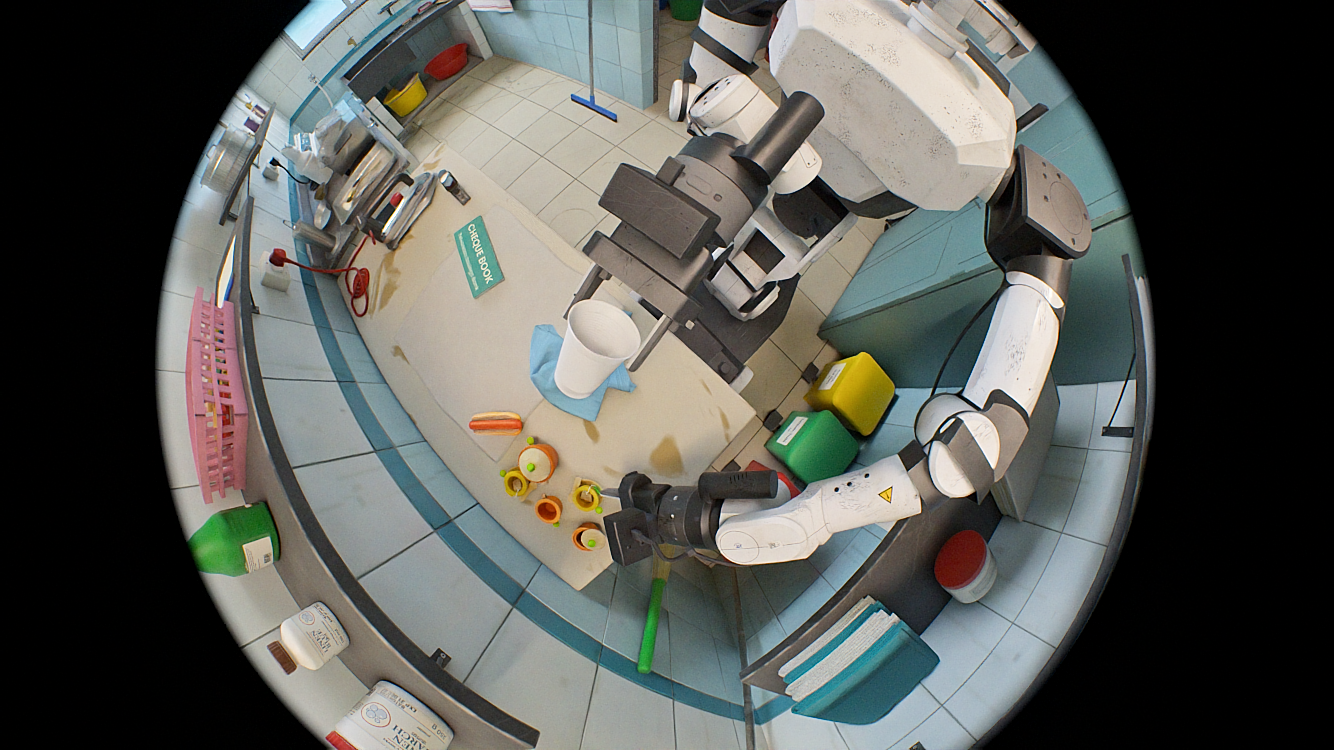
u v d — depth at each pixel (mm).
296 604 104
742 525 318
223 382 98
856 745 193
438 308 657
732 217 242
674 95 373
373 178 631
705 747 303
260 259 301
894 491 241
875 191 278
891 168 219
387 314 658
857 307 1093
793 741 309
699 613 897
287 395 300
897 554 354
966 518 355
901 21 89
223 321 100
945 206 206
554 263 662
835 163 293
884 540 373
